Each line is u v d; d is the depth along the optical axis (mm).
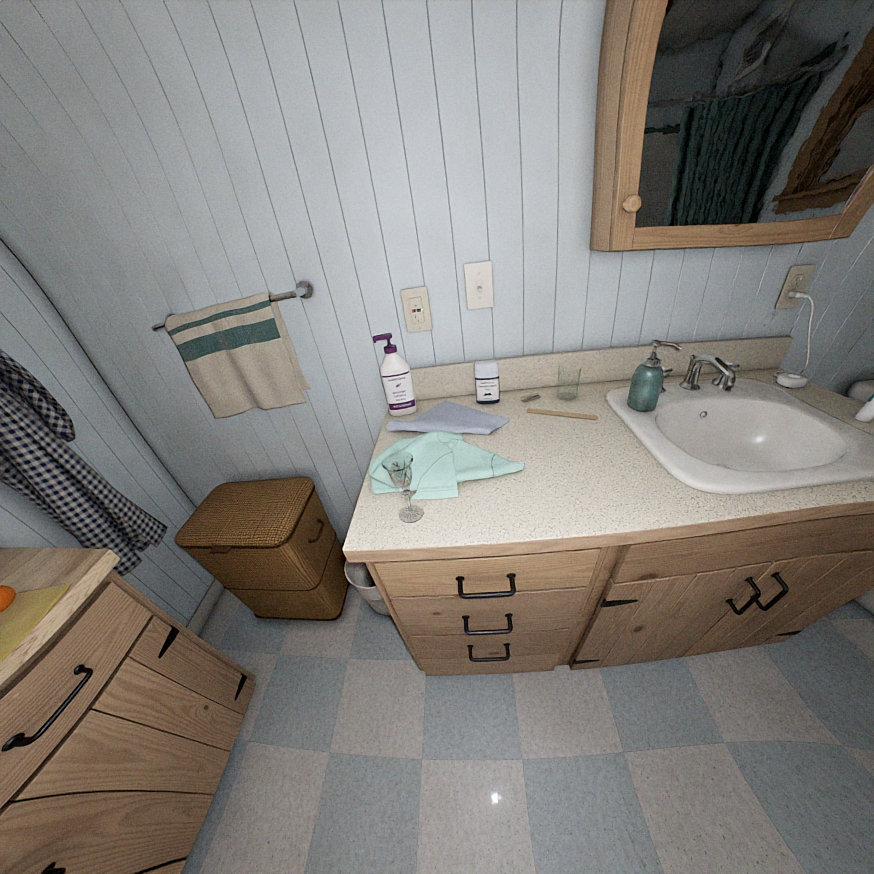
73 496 739
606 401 786
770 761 672
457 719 897
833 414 595
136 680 583
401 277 761
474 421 790
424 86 531
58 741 448
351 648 1133
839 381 839
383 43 492
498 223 680
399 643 1129
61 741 457
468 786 748
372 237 708
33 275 750
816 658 818
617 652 791
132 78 523
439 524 531
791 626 724
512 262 728
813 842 588
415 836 671
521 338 839
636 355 826
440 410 862
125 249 715
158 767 587
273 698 1000
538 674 971
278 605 1161
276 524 931
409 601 628
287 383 849
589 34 472
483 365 797
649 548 501
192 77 521
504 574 555
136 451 1069
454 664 853
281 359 808
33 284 754
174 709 653
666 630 708
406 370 804
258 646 1169
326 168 623
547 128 563
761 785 645
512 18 466
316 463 1137
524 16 464
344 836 683
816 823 603
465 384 906
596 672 941
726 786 651
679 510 471
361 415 1007
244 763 835
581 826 642
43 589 499
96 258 726
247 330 764
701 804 636
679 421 737
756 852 582
